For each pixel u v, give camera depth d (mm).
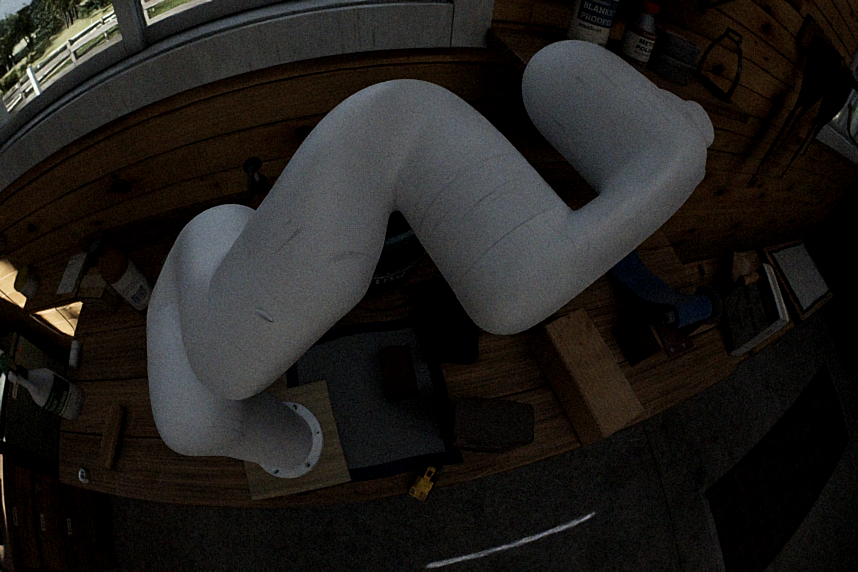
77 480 354
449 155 178
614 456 1305
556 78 185
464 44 504
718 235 1375
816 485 1032
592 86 171
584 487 1233
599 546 1081
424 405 545
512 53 427
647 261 746
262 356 189
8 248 450
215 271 199
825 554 686
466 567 1048
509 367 590
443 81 579
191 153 551
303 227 156
